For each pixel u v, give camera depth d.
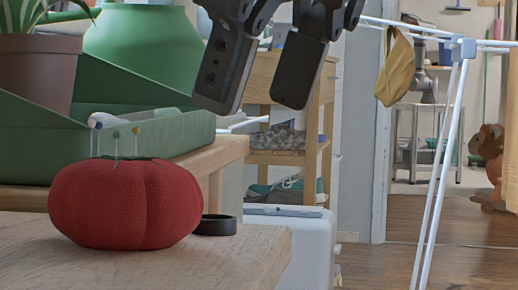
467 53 2.432
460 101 2.450
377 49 5.337
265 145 3.754
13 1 0.653
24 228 0.534
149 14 1.083
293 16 0.564
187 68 1.092
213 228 0.540
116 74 1.028
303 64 0.565
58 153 0.621
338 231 5.443
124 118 0.900
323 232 2.529
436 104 8.587
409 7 10.364
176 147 0.846
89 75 1.028
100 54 1.078
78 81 1.029
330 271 2.574
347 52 5.340
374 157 5.406
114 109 1.032
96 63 1.027
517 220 6.635
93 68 1.027
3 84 0.656
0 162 0.622
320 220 2.536
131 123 0.701
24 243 0.491
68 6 1.801
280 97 0.572
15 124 0.619
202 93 0.490
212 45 0.484
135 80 1.029
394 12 5.361
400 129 10.516
